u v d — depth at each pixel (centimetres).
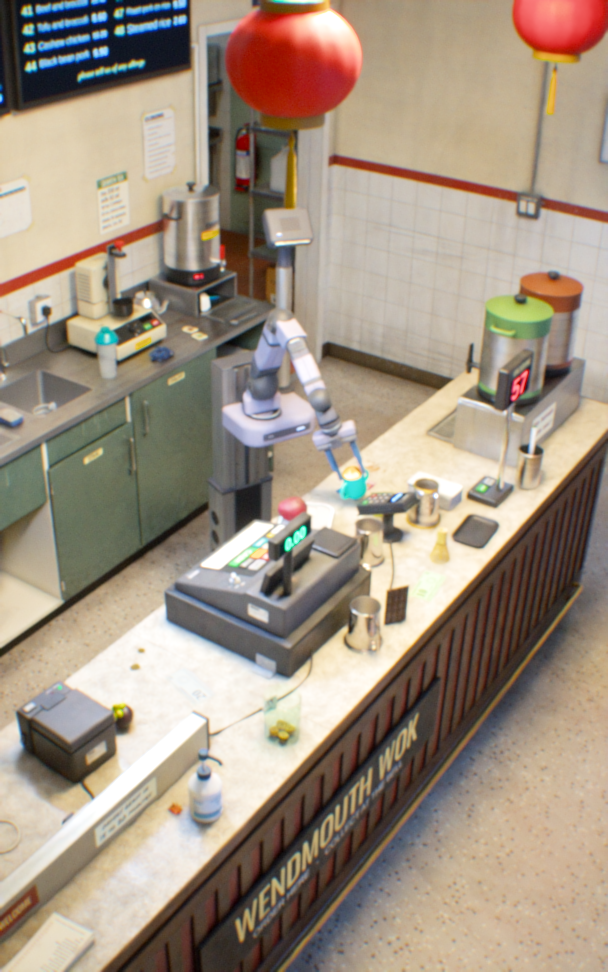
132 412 437.9
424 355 629.7
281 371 379.4
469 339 607.8
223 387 370.7
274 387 361.6
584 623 453.2
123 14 422.8
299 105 200.2
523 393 339.3
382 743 309.2
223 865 246.6
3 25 374.9
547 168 536.5
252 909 267.2
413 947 317.9
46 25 391.6
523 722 402.3
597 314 556.9
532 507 352.2
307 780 272.1
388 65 559.7
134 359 451.2
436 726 354.2
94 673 279.5
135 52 436.3
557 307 374.8
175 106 478.4
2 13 372.5
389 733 312.7
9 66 388.8
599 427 400.2
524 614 398.8
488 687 389.2
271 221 346.9
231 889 257.6
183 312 492.4
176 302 492.1
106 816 227.4
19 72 389.1
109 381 433.4
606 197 525.8
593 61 498.2
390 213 600.2
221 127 784.8
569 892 335.5
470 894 335.0
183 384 460.1
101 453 428.4
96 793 244.6
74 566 436.7
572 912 328.8
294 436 370.3
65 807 240.6
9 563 449.0
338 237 626.9
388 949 317.2
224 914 256.8
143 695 273.1
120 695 272.8
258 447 391.0
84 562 441.5
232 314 490.3
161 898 220.4
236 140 769.4
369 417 603.6
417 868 343.8
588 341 566.7
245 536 308.3
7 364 433.3
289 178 217.5
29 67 392.2
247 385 364.0
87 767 247.4
